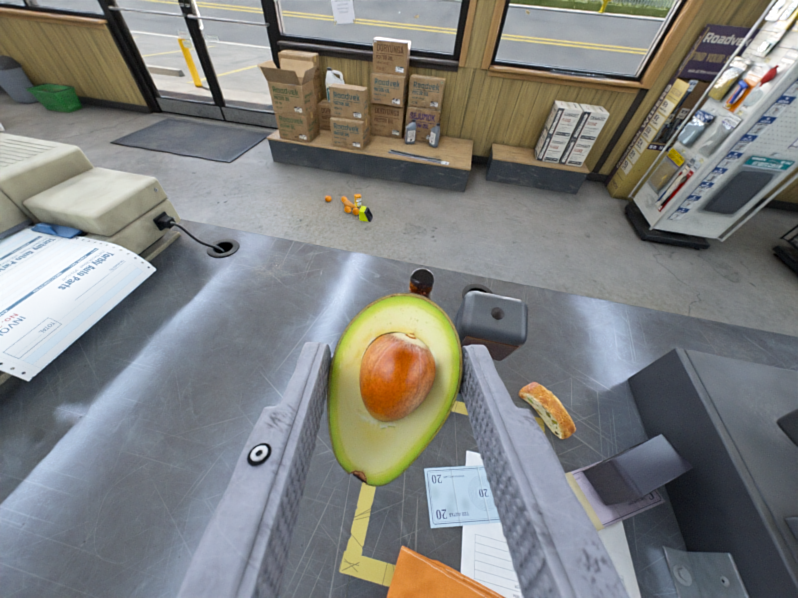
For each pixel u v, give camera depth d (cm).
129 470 38.5
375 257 70.0
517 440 9.4
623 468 35.2
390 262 69.1
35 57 367.0
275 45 306.5
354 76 307.0
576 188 302.8
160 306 56.6
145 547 33.6
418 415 13.9
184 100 375.7
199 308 56.8
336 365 13.8
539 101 288.4
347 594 32.0
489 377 12.0
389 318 13.7
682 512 37.7
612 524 37.2
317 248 71.0
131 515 35.4
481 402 11.5
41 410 42.8
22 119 352.7
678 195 221.3
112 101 387.5
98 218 51.4
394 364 12.0
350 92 261.5
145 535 34.3
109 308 49.1
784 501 30.8
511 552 8.6
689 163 213.8
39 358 41.5
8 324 40.8
